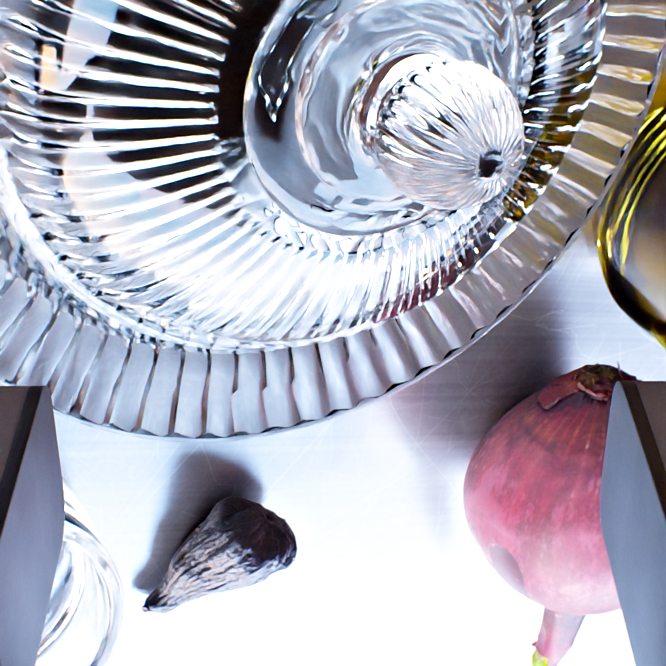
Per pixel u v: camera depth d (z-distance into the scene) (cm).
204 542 38.8
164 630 41.3
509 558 39.4
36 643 15.2
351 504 42.3
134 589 39.9
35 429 15.4
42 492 15.7
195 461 38.7
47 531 16.0
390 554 44.2
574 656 51.6
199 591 39.5
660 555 13.9
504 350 42.1
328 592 43.7
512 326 41.8
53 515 16.4
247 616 42.6
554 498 38.3
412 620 46.2
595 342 43.8
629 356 44.9
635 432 15.1
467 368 41.8
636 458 15.1
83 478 37.2
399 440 41.9
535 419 39.7
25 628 14.7
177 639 41.7
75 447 36.6
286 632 43.7
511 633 49.1
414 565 45.0
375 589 44.7
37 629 15.3
